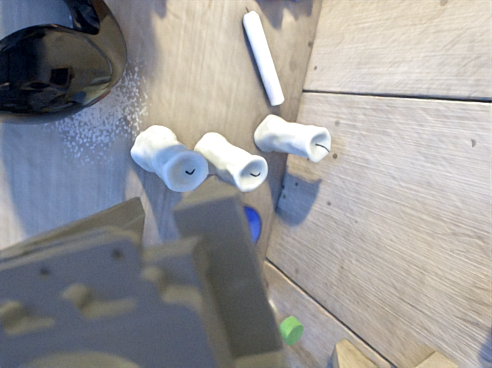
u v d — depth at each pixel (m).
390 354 0.351
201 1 0.336
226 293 0.084
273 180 0.493
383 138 0.360
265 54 0.382
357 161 0.390
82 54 0.222
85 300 0.065
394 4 0.349
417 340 0.325
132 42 0.310
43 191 0.308
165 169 0.261
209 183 0.119
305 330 0.468
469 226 0.285
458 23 0.294
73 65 0.216
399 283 0.342
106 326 0.062
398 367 0.343
